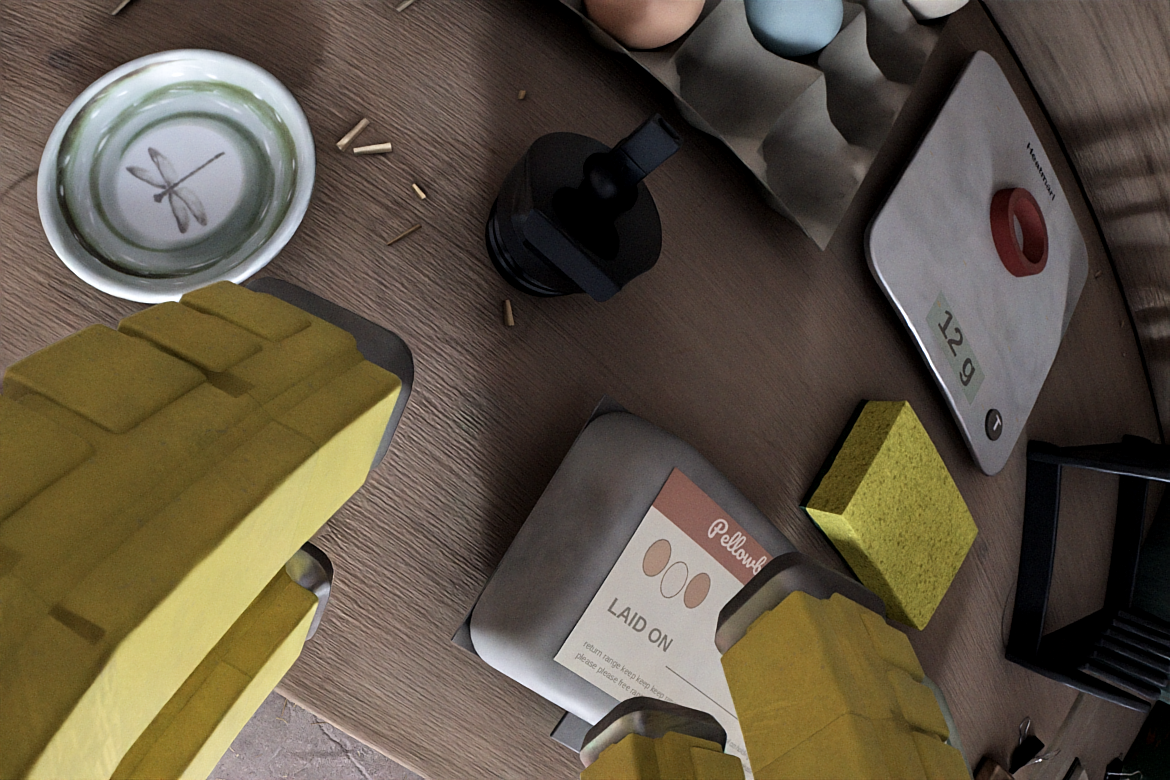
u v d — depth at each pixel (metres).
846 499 0.227
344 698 0.260
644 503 0.174
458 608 0.252
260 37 0.165
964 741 0.331
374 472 0.230
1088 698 0.353
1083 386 0.248
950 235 0.194
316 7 0.162
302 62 0.171
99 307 0.196
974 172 0.181
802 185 0.195
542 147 0.150
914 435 0.217
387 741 0.269
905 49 0.156
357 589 0.245
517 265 0.192
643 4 0.132
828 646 0.051
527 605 0.191
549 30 0.172
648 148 0.142
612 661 0.190
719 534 0.180
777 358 0.229
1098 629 0.289
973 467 0.259
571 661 0.188
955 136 0.174
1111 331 0.235
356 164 0.189
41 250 0.185
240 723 0.072
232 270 0.179
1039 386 0.227
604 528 0.177
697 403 0.233
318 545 0.237
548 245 0.138
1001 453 0.239
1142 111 0.128
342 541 0.238
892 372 0.236
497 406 0.226
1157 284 0.194
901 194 0.187
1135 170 0.156
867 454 0.224
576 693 0.193
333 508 0.055
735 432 0.239
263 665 0.067
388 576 0.245
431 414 0.225
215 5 0.157
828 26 0.134
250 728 1.172
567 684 0.192
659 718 0.079
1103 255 0.214
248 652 0.067
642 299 0.216
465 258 0.205
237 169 0.178
